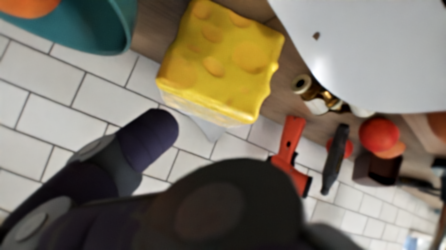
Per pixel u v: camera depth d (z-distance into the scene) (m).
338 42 0.121
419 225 0.954
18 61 0.357
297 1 0.117
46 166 0.386
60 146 0.395
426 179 0.540
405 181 0.595
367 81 0.124
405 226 0.884
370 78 0.122
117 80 0.426
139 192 0.449
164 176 0.468
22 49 0.358
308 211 0.631
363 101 0.129
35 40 0.367
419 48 0.105
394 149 0.371
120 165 0.073
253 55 0.213
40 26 0.229
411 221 0.910
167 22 0.281
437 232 0.361
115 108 0.427
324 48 0.124
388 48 0.112
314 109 0.303
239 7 0.206
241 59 0.211
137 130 0.081
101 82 0.416
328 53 0.125
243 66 0.211
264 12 0.200
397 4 0.100
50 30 0.232
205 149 0.502
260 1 0.188
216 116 0.237
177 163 0.478
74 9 0.226
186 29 0.204
